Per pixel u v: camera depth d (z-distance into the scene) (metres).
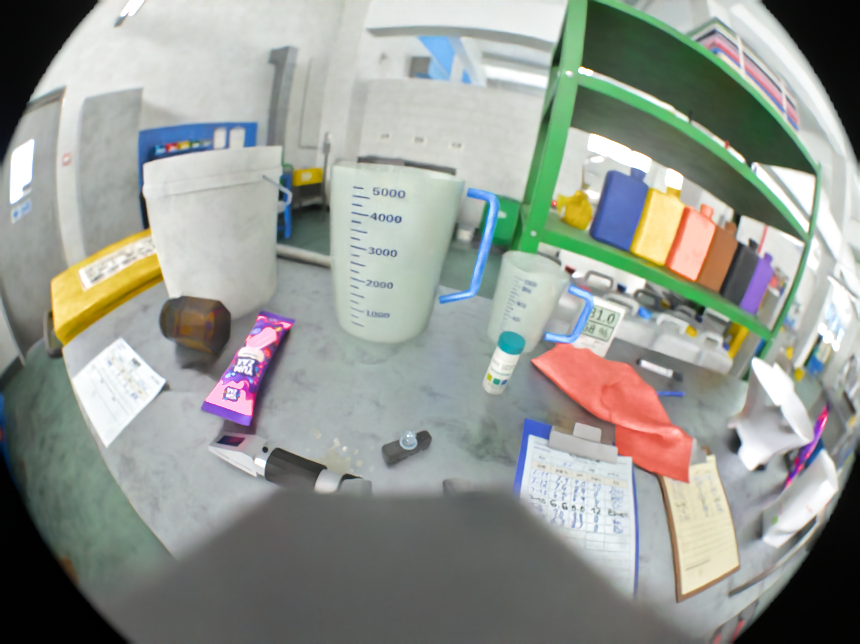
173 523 0.117
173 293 0.317
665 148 0.474
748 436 0.229
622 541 0.166
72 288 0.272
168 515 0.121
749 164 0.462
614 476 0.240
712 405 0.355
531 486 0.233
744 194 0.370
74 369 0.166
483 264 0.401
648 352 0.501
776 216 0.297
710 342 0.609
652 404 0.352
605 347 0.453
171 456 0.171
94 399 0.160
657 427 0.289
